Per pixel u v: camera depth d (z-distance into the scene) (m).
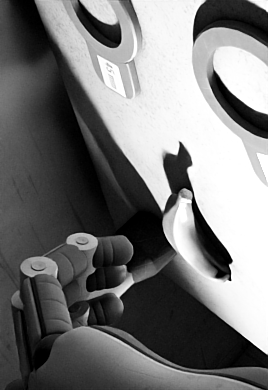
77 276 0.235
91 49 0.418
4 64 0.484
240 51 0.314
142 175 0.511
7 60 0.484
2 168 0.537
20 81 0.503
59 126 0.559
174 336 0.959
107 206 0.670
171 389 0.171
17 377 0.714
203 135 0.396
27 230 0.599
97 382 0.177
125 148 0.500
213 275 0.493
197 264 0.491
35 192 0.580
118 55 0.395
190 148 0.420
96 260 0.241
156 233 0.539
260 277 0.473
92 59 0.426
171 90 0.388
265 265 0.453
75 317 0.252
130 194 0.560
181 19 0.333
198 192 0.455
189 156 0.428
